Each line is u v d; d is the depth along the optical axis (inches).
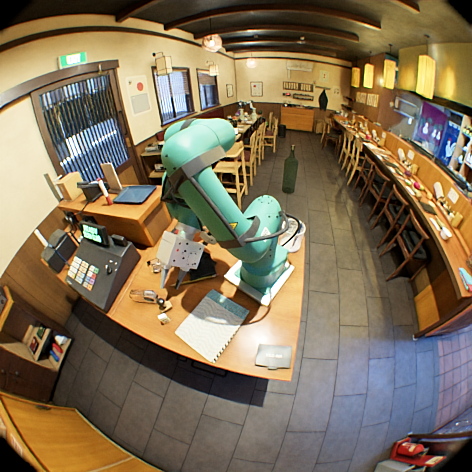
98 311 52.81
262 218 13.45
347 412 26.66
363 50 75.36
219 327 18.10
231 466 18.43
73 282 20.59
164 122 98.10
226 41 106.94
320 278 61.18
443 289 31.56
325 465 14.41
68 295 49.86
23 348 20.22
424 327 35.42
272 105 208.22
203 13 47.57
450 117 58.37
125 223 25.12
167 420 28.78
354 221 81.95
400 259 62.02
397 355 34.60
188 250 19.39
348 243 71.92
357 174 121.02
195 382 38.51
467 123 38.07
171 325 18.66
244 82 192.28
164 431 25.84
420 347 32.84
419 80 34.30
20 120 18.26
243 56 163.67
